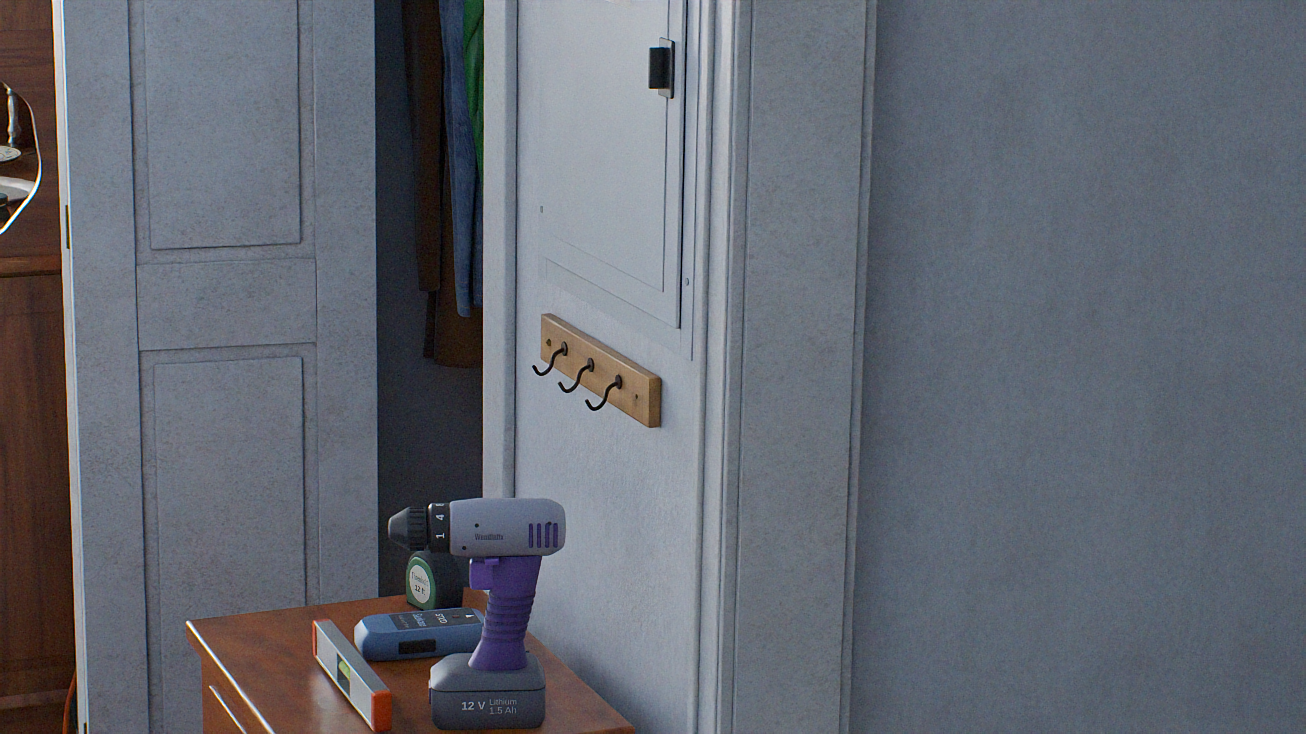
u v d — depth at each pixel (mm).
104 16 3525
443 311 3932
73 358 3663
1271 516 2798
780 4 2377
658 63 2535
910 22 2491
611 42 2660
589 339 2779
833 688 2569
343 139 3655
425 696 2687
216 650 2804
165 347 3655
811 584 2532
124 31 3537
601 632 2839
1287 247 2725
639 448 2700
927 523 2628
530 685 2596
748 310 2436
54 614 4427
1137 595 2752
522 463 3024
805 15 2390
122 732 3770
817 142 2424
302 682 2718
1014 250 2595
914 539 2626
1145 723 2795
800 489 2503
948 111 2529
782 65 2392
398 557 4250
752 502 2485
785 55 2391
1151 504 2732
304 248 3682
